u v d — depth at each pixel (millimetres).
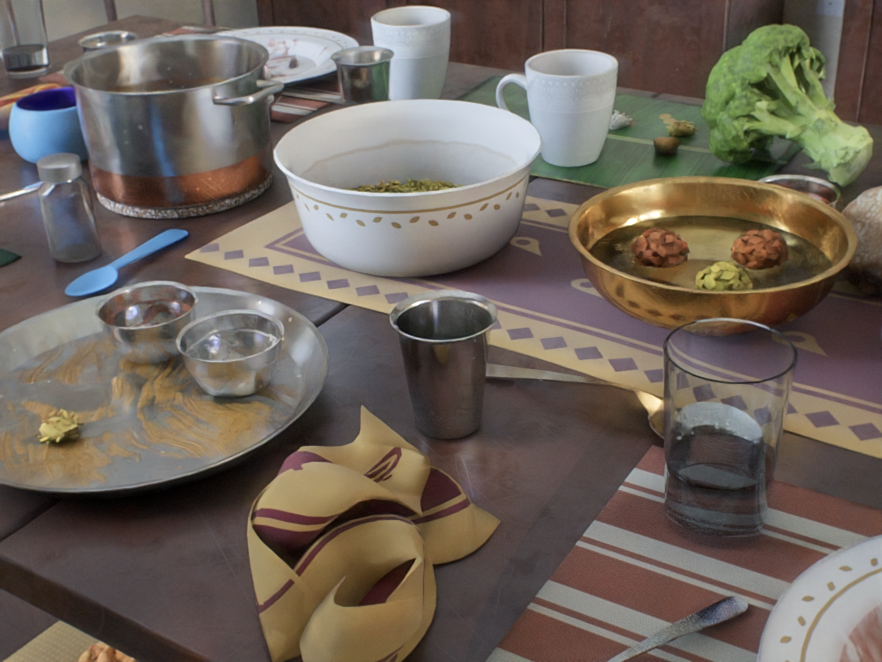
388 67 1331
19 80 1595
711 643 635
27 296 1030
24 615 1796
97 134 1142
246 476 786
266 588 653
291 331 929
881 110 2835
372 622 604
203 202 1161
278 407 854
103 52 1228
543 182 1213
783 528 717
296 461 694
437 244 989
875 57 2790
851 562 653
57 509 763
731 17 2933
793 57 1170
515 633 647
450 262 1005
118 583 698
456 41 3376
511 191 1005
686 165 1235
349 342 938
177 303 951
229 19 3858
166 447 815
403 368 900
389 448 737
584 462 786
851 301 964
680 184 1020
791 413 825
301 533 657
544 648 637
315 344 897
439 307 824
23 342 931
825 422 814
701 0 2931
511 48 3287
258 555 660
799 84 1227
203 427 835
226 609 675
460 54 3388
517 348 917
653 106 1401
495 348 922
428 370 782
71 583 699
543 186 1204
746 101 1146
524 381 878
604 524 726
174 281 1045
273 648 637
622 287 878
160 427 837
